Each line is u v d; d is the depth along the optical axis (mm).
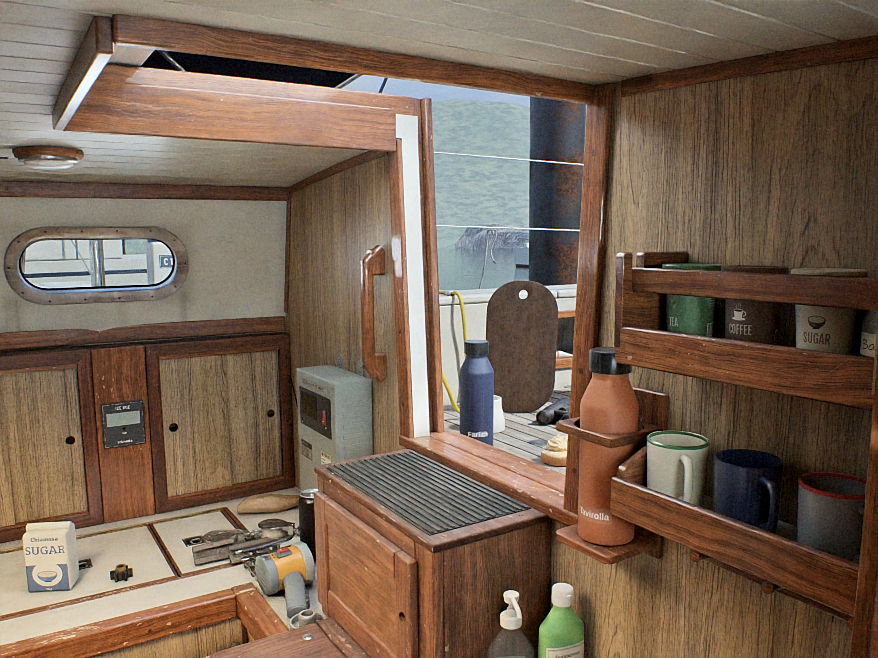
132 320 2008
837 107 756
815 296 687
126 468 1975
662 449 878
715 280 783
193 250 2042
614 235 1045
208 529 1928
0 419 1797
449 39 794
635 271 879
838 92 754
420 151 1587
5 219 1783
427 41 803
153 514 2032
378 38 791
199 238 2041
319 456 1807
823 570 679
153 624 1442
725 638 929
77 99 928
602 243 1059
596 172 1049
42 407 1857
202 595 1528
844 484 757
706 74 886
